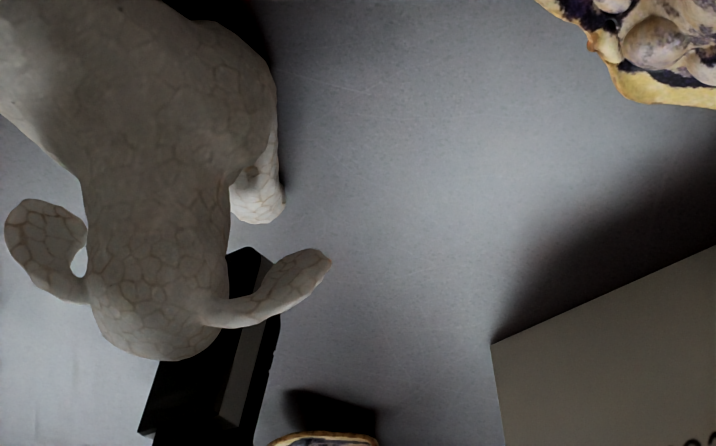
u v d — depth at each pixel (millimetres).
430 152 226
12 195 255
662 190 226
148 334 181
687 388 231
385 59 208
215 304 180
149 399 204
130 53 183
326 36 206
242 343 197
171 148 187
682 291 239
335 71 212
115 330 183
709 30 178
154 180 185
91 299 183
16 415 338
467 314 267
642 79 200
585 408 249
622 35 191
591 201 231
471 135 221
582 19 186
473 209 238
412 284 261
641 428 237
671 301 240
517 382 266
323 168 234
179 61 188
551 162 224
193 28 197
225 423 190
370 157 230
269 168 215
